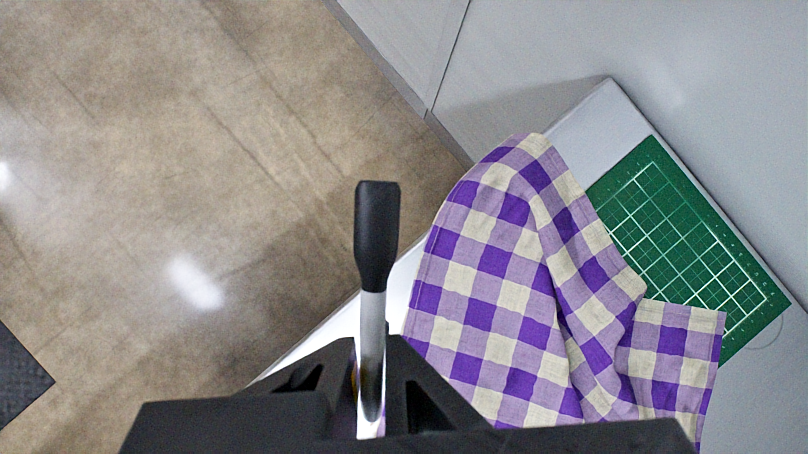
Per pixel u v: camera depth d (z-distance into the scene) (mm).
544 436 67
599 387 434
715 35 318
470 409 100
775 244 424
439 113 1119
